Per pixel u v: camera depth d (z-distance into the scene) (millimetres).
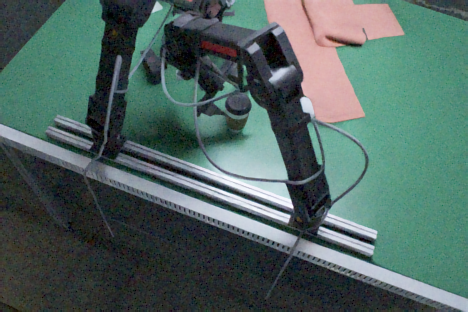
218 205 1009
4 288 1665
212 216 996
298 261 1570
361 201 1040
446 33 1391
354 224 985
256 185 1044
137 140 1087
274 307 1706
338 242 963
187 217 1631
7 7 1111
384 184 1070
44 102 1129
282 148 822
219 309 1687
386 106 1204
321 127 1149
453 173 1102
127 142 1058
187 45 862
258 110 1164
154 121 1121
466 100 1240
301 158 815
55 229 1810
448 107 1220
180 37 847
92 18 1308
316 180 858
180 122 1125
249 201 997
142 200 1654
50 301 1654
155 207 1643
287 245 972
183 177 1018
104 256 1765
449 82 1273
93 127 979
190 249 1566
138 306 1670
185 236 1591
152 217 1621
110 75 875
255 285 1747
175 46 870
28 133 1076
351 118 1168
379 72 1272
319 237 977
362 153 1114
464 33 1399
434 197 1060
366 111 1189
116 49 830
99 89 911
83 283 1701
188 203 1009
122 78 895
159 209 1640
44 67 1192
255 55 692
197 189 1005
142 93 1167
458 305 923
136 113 1131
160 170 1024
